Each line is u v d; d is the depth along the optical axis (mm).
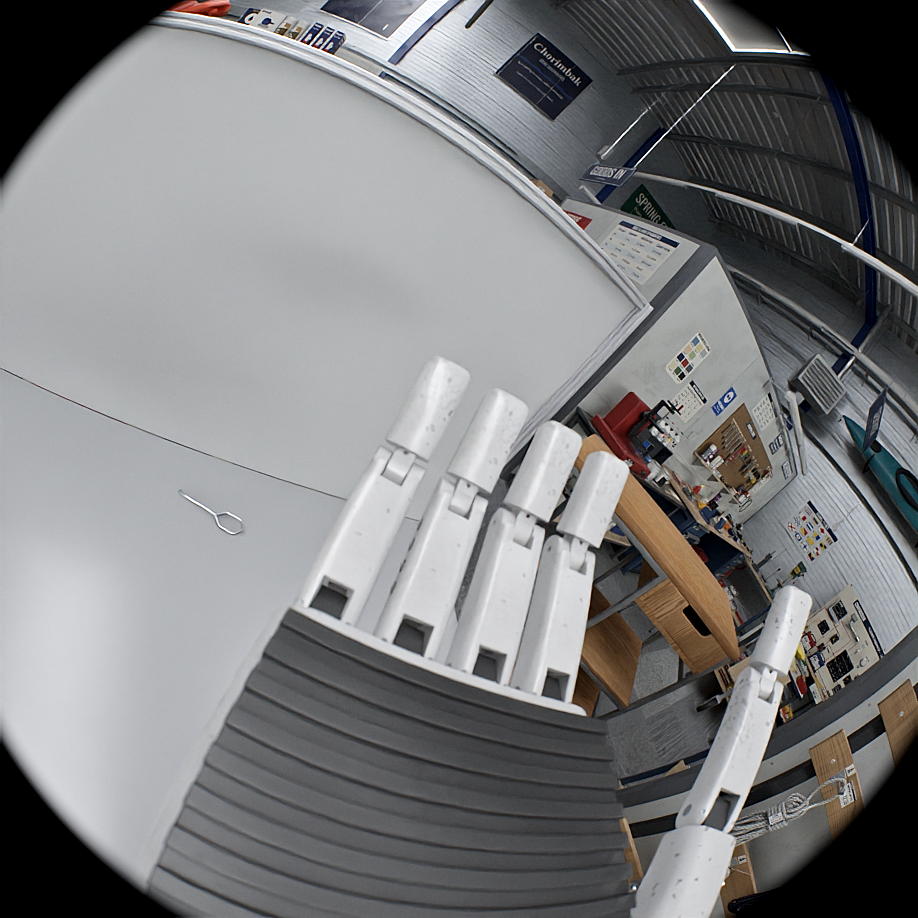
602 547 3322
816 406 4145
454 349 588
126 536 411
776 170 3443
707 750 1044
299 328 504
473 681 67
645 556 1142
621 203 6496
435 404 103
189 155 282
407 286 499
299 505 688
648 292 2262
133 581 380
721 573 4438
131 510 441
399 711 51
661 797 679
